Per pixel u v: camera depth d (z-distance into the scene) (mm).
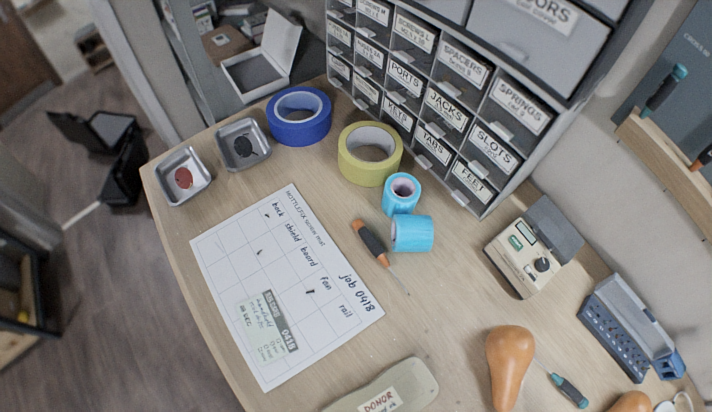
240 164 474
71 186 1465
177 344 1097
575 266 417
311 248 414
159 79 1154
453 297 390
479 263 416
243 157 482
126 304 1155
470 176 412
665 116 234
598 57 203
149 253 1296
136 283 1213
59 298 1109
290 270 396
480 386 329
